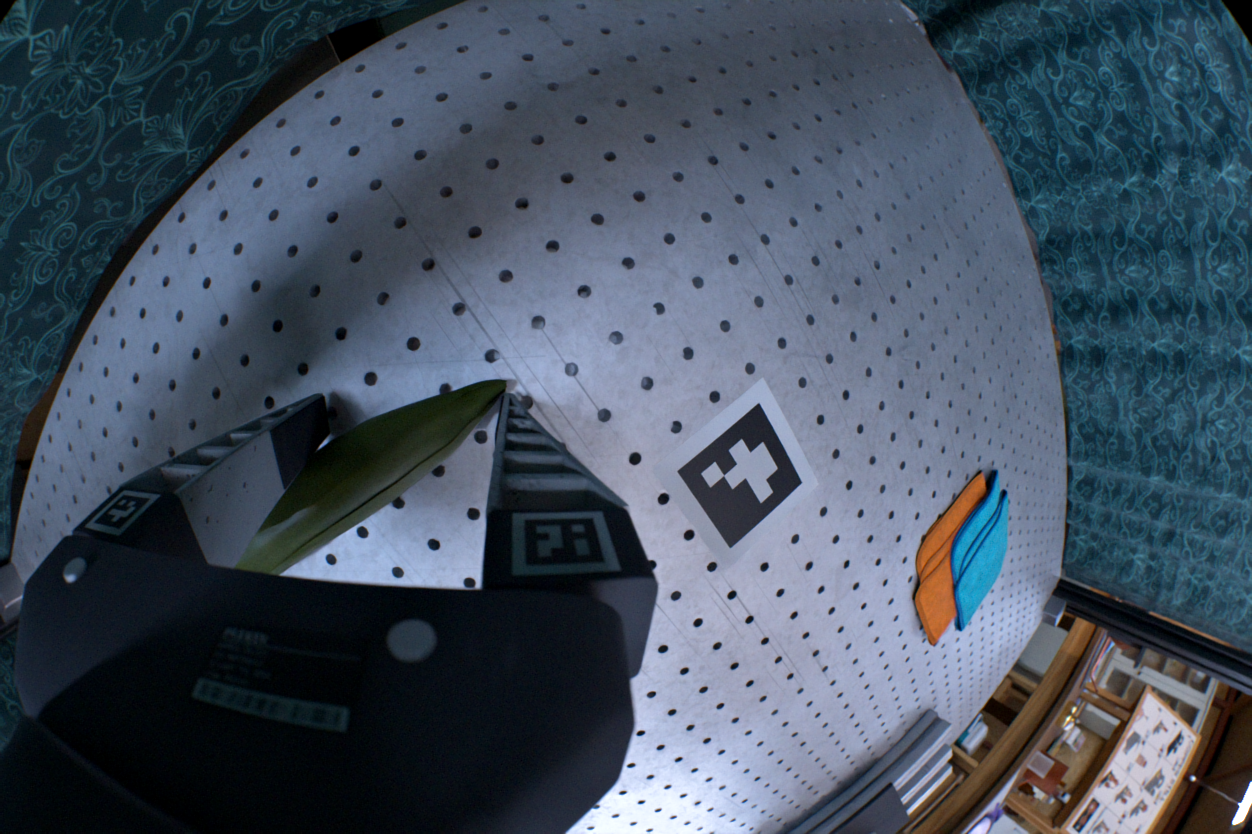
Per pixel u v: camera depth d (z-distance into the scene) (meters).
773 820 0.287
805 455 0.220
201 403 0.136
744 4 0.175
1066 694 0.364
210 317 0.133
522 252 0.170
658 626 0.211
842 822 0.278
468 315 0.168
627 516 0.084
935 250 0.235
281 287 0.143
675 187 0.183
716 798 0.254
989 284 0.260
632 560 0.070
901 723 0.316
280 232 0.138
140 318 0.116
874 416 0.232
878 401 0.232
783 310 0.206
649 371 0.192
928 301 0.237
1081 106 0.133
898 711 0.307
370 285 0.155
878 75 0.208
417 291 0.161
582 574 0.066
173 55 0.050
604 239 0.178
